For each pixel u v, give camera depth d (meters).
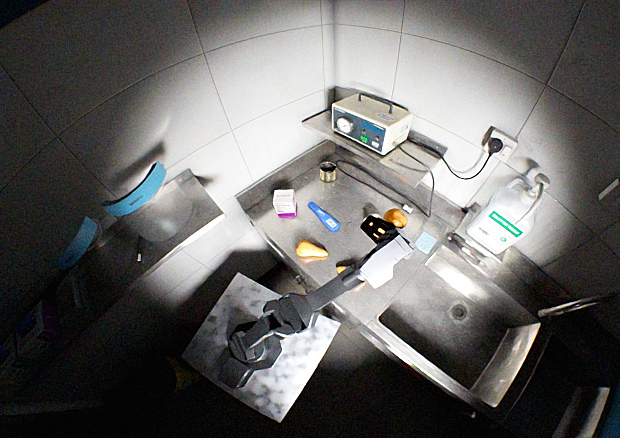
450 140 0.662
